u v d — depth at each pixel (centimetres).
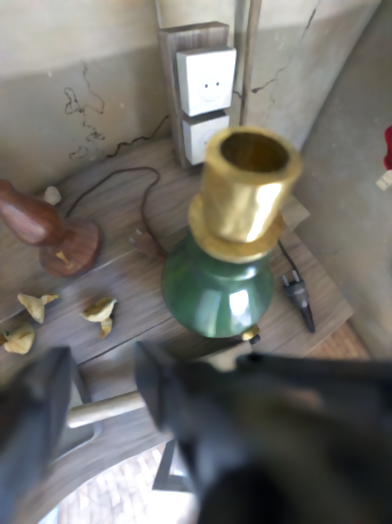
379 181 36.8
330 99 55.2
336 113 56.3
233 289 12.7
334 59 43.7
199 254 10.3
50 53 21.6
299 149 79.7
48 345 25.0
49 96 25.1
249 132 5.8
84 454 19.2
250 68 32.1
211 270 10.1
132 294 28.3
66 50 22.0
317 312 26.7
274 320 26.4
